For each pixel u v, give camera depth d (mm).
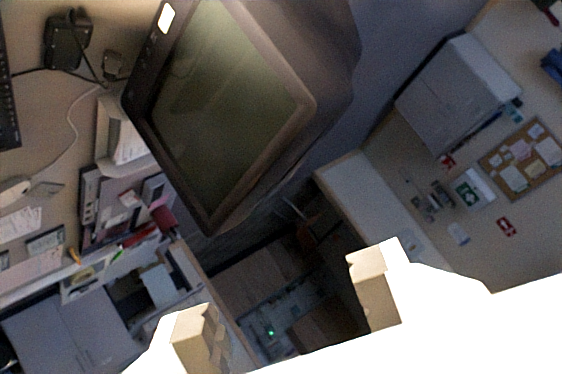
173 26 939
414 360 80
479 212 5988
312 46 861
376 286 123
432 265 6569
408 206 6830
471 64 4941
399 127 6433
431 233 6696
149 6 1028
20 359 3996
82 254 1922
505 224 5773
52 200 1472
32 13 868
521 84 5032
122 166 1419
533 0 4416
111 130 1301
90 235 1847
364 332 8744
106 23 996
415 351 81
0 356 4379
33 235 1590
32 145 1188
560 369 69
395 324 127
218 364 132
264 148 883
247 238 7841
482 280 6338
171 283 4802
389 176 6890
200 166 1017
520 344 75
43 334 4137
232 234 6937
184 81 978
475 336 80
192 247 6182
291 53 803
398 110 6326
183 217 4926
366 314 127
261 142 883
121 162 1395
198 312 137
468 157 5819
